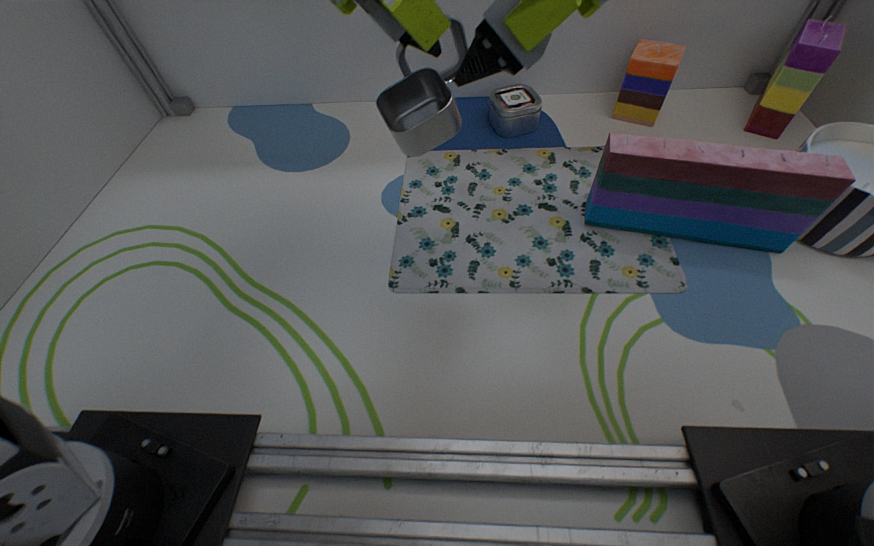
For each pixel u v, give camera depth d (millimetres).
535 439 383
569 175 612
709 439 341
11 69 539
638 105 660
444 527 319
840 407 383
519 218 563
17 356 480
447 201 594
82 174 638
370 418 406
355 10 660
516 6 202
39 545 242
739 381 404
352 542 322
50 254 584
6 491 213
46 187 583
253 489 373
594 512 344
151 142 750
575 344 441
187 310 505
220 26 689
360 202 608
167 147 736
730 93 722
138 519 296
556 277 496
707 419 384
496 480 355
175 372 453
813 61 546
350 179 644
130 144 729
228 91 786
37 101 572
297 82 765
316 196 624
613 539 307
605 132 676
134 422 368
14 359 478
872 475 304
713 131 658
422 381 427
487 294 490
